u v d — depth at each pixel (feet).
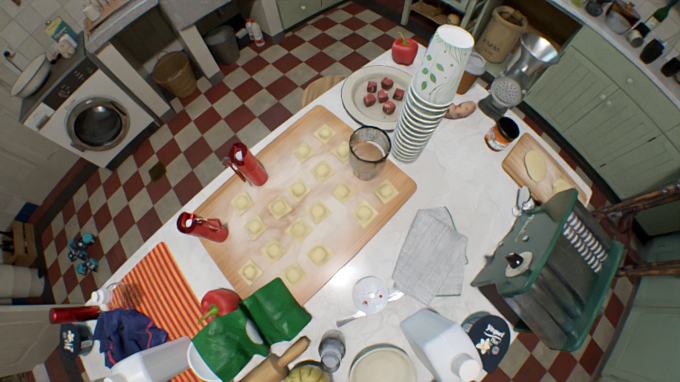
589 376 2.710
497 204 1.664
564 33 3.791
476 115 1.965
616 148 3.282
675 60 1.769
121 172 5.200
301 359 1.388
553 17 3.767
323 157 1.831
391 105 1.925
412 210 1.706
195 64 5.916
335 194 1.711
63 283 4.176
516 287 0.979
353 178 1.756
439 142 1.888
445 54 0.883
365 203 1.673
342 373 1.337
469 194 1.713
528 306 0.954
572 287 0.943
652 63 2.094
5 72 2.698
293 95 5.549
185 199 4.784
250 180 1.670
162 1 3.378
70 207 4.967
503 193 1.691
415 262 1.519
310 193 1.737
